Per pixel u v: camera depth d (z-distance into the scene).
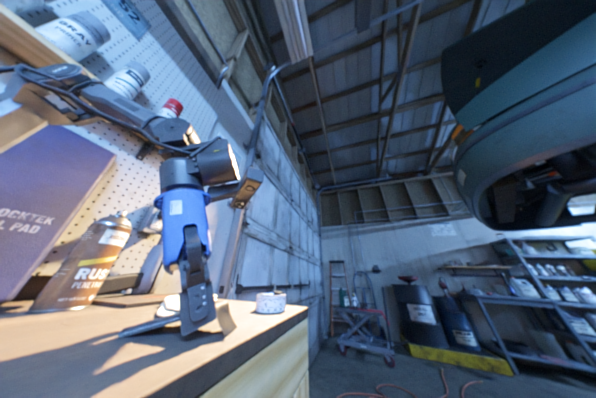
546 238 2.680
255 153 1.466
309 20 2.722
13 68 0.285
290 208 2.197
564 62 0.751
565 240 2.835
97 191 0.499
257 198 1.411
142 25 0.702
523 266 2.722
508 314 2.705
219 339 0.163
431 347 2.415
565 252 2.816
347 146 4.167
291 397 0.244
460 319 2.580
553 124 0.716
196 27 1.213
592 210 2.945
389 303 3.274
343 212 4.658
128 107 0.294
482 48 1.361
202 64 1.045
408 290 2.812
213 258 0.902
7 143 0.280
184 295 0.163
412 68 2.962
